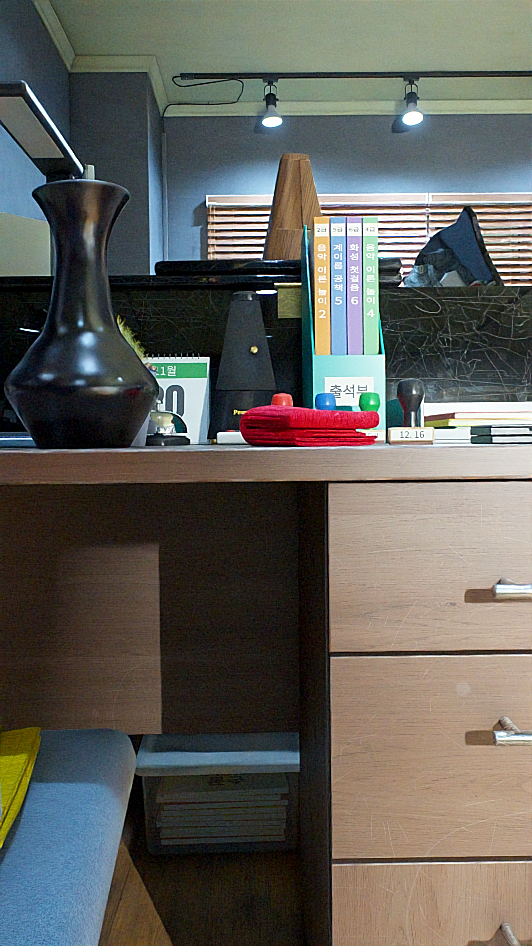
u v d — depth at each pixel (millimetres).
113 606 1217
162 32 4135
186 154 5043
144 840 1504
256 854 1449
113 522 1213
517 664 690
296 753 1479
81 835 571
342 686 689
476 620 688
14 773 614
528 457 664
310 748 960
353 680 689
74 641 1218
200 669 1221
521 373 1326
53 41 4075
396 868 695
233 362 1131
